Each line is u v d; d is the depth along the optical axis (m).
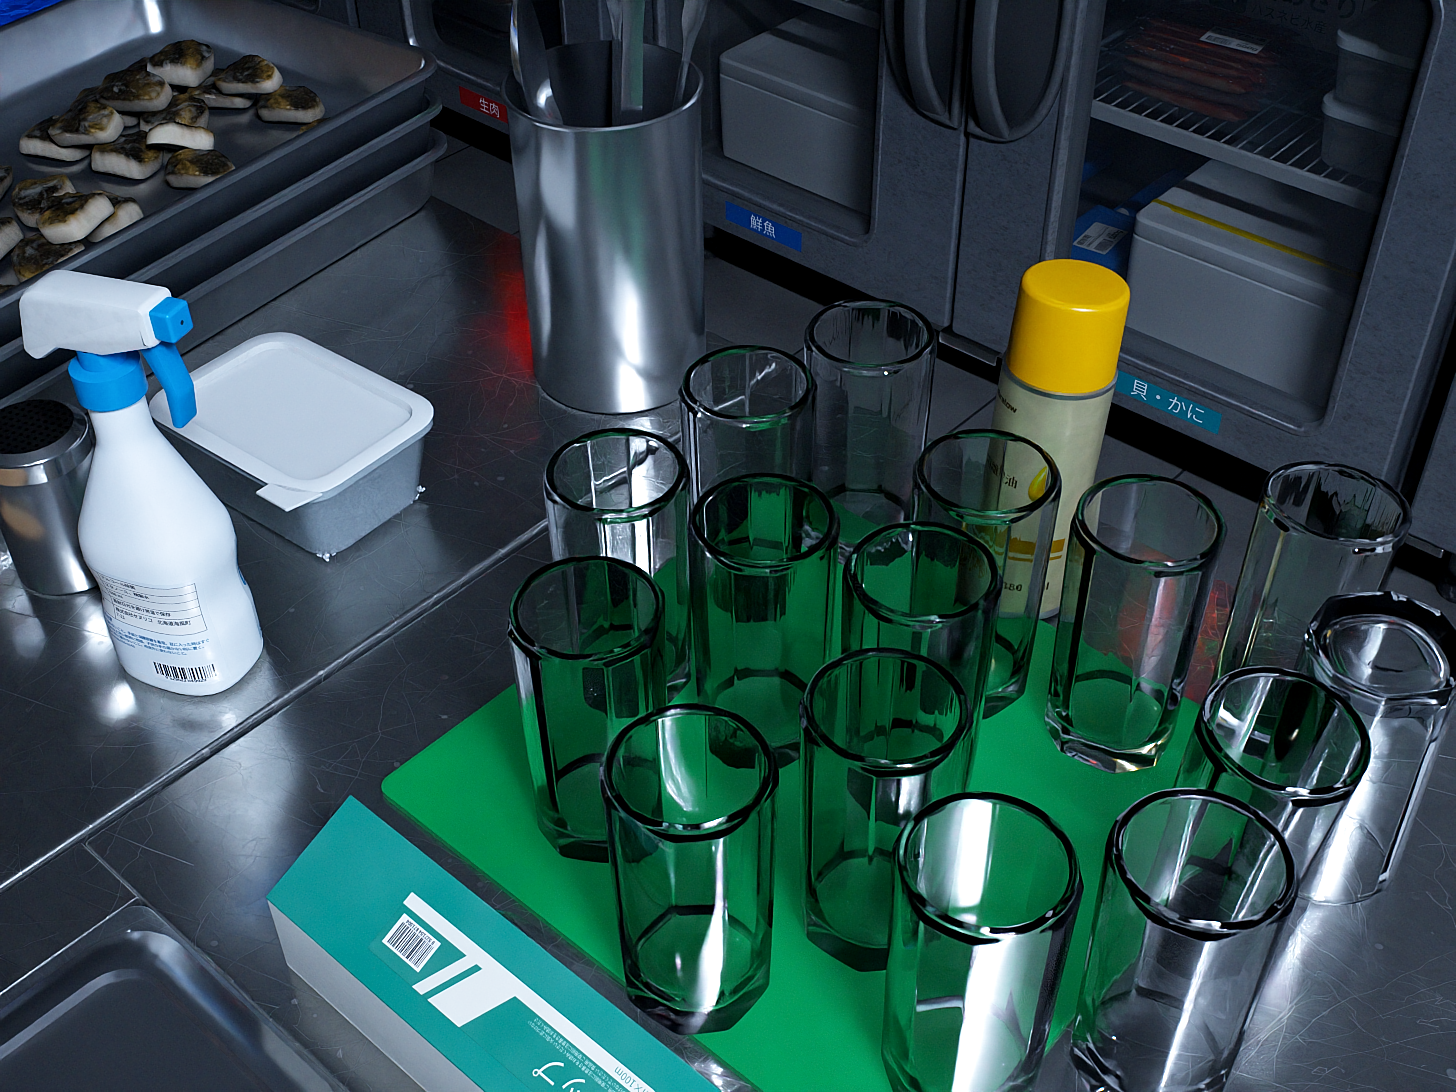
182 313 0.777
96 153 1.233
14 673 0.940
